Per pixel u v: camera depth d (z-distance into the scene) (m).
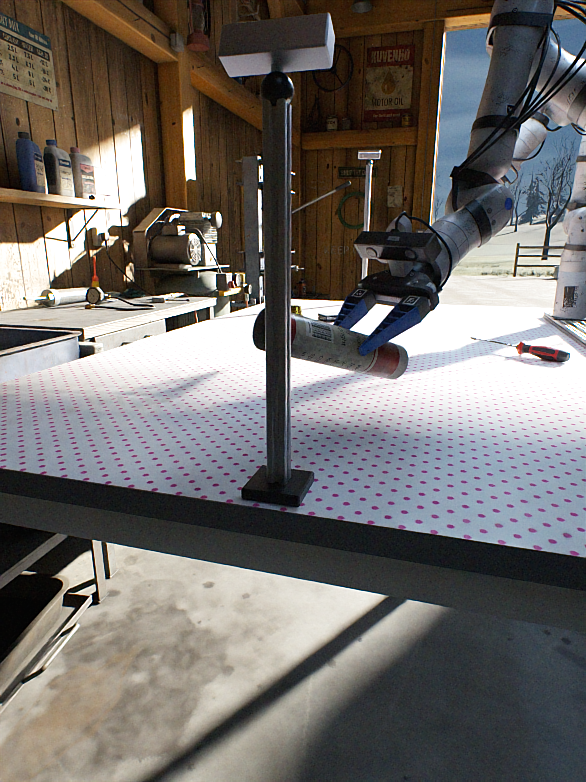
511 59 0.772
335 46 4.948
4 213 1.929
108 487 0.532
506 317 1.794
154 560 1.871
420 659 1.426
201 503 0.504
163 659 1.423
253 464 0.581
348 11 4.763
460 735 1.205
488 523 0.459
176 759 1.146
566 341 1.342
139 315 1.799
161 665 1.403
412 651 1.454
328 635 1.513
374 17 4.720
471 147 0.801
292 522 0.479
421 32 4.822
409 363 1.085
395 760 1.146
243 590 1.709
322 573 0.497
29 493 0.567
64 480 0.547
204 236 2.748
